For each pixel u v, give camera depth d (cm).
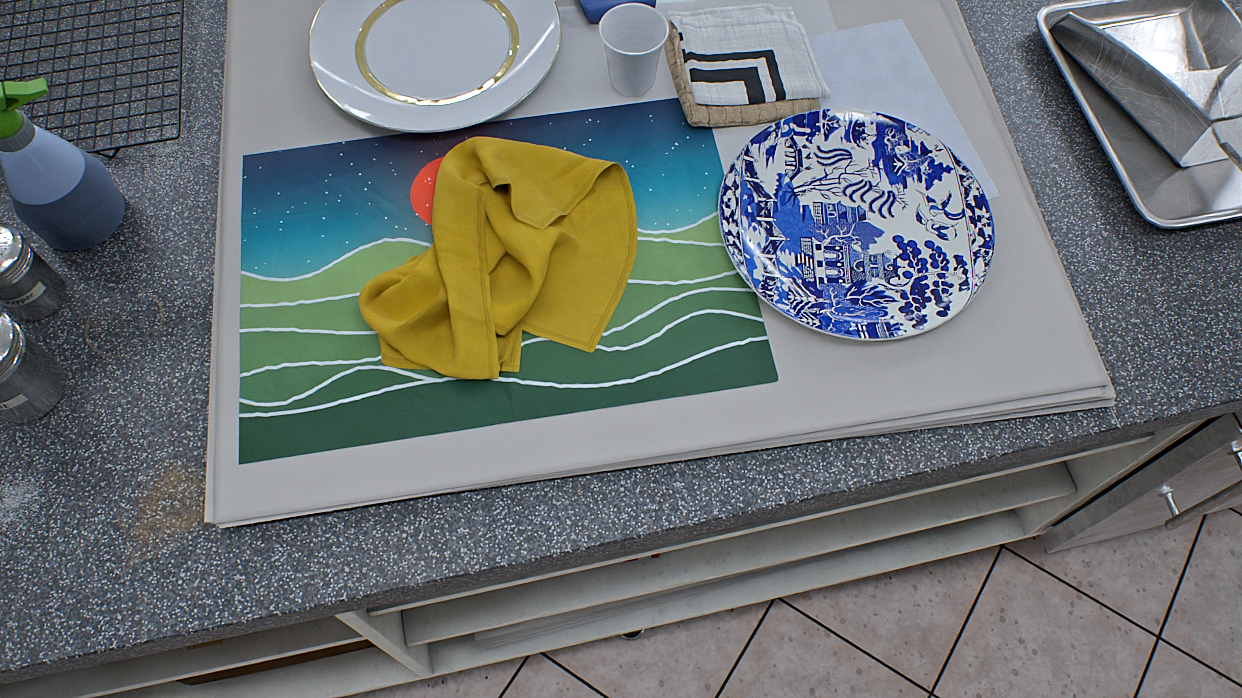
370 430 82.2
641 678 158.4
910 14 105.3
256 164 94.8
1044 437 84.6
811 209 92.2
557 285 88.6
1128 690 158.2
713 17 102.9
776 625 162.6
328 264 89.6
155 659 108.1
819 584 142.6
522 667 159.0
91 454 82.7
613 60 94.6
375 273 89.2
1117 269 92.7
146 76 100.2
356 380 84.3
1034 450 85.0
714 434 82.5
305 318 87.0
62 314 88.9
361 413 82.9
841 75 101.0
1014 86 103.0
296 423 82.4
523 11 102.9
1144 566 167.7
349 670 136.1
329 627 110.0
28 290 84.9
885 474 82.9
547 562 80.8
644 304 88.1
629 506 81.3
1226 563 168.1
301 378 84.3
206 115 99.8
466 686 157.5
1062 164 98.4
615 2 101.8
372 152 95.6
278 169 94.5
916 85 100.5
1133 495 120.1
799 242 90.5
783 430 82.8
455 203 88.9
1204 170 98.1
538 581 122.8
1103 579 166.6
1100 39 98.9
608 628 139.4
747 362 85.6
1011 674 159.3
